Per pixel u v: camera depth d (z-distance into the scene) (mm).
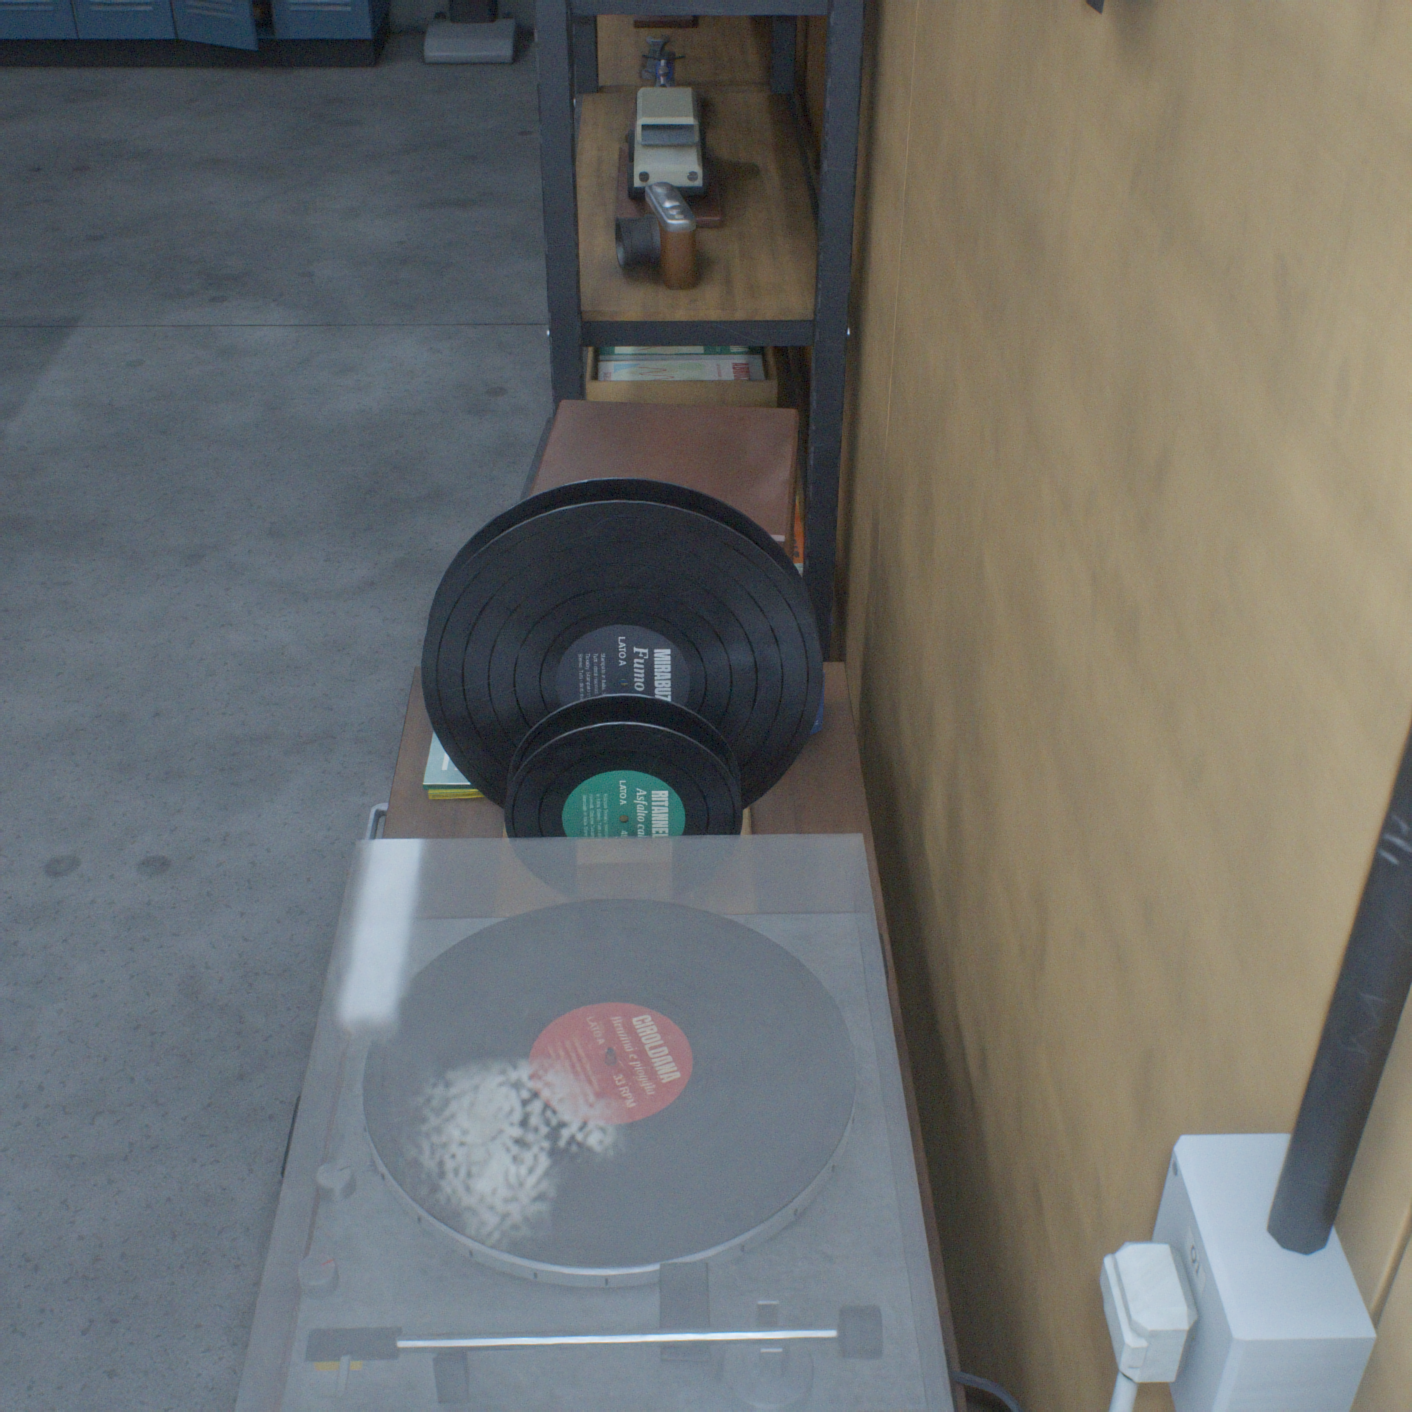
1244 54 677
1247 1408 584
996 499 1183
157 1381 1848
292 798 2657
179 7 5704
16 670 2932
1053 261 1006
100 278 4344
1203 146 729
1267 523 657
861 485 1969
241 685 2901
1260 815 668
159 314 4163
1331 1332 565
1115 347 872
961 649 1327
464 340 4052
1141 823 834
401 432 3664
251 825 2603
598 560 1258
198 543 3282
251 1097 2170
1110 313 881
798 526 2300
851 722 1561
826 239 1883
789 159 2396
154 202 4793
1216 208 713
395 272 4390
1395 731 544
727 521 1284
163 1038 2250
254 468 3528
